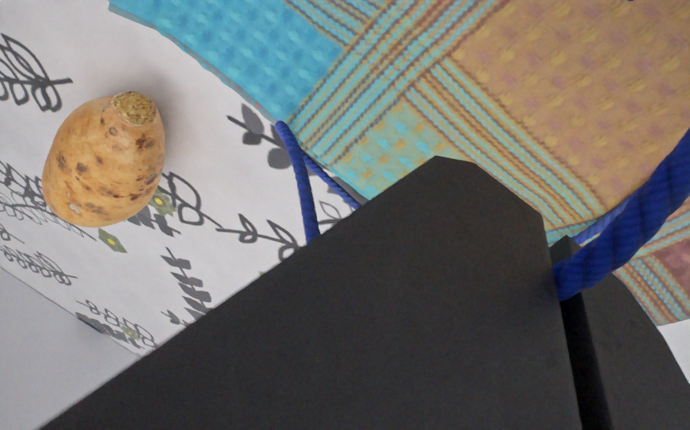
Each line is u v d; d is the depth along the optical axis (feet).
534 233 0.174
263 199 0.848
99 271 1.372
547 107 0.491
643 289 0.592
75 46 0.770
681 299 0.571
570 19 0.429
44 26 0.766
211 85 0.712
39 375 1.630
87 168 0.714
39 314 1.715
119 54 0.743
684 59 0.413
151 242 1.124
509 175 0.566
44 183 0.792
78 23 0.732
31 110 0.948
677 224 0.516
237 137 0.767
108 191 0.738
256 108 0.644
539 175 0.547
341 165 0.632
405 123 0.570
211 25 0.580
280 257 0.952
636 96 0.452
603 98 0.467
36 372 1.631
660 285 0.575
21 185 1.198
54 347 1.686
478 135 0.542
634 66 0.433
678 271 0.555
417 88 0.541
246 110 0.719
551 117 0.497
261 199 0.850
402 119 0.569
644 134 0.476
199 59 0.627
